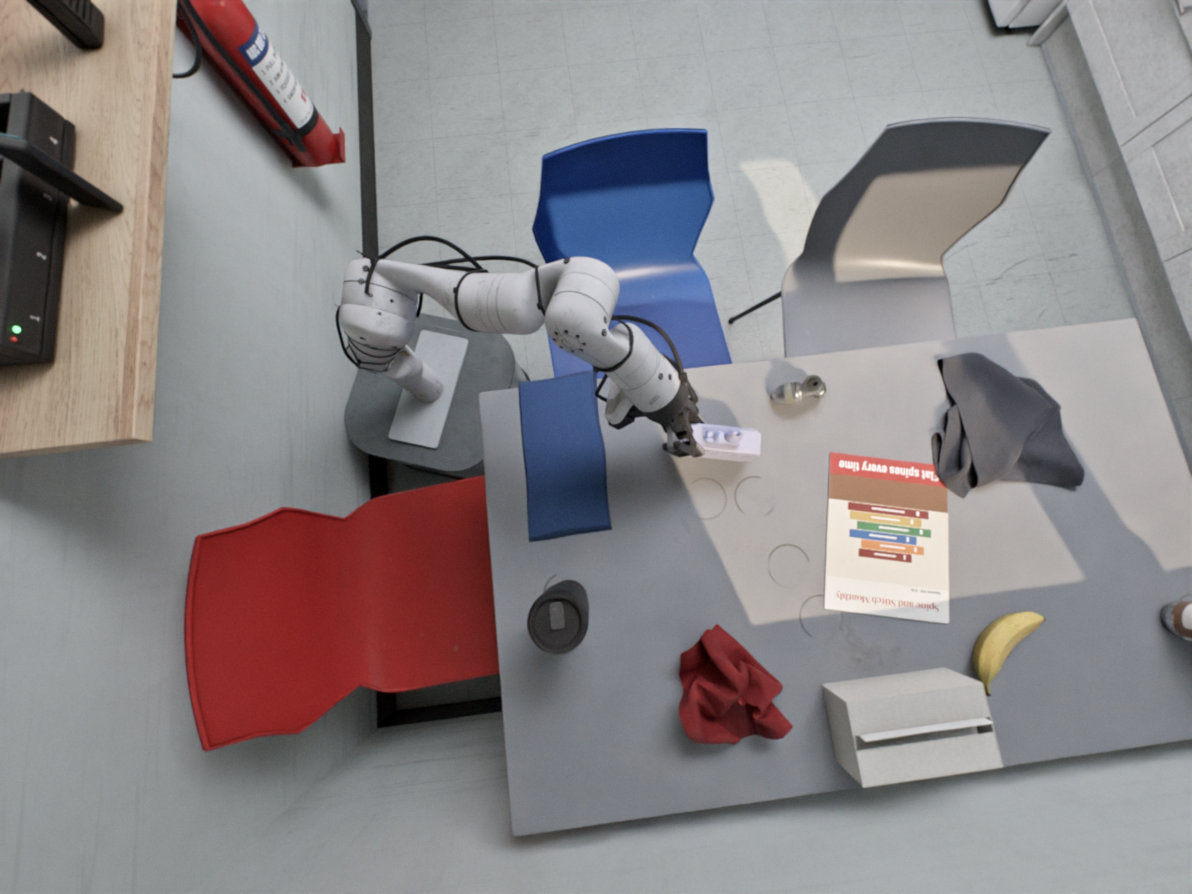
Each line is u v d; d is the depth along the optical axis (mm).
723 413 754
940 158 862
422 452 1187
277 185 1098
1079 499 733
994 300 1601
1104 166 1634
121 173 522
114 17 560
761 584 706
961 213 969
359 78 1640
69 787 553
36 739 527
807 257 1077
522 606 698
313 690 802
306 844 772
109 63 548
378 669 927
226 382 870
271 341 1011
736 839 660
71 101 538
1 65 546
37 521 553
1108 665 689
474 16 1800
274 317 1030
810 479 736
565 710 672
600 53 1773
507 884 628
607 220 953
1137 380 770
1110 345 781
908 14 1818
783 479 736
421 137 1700
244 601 723
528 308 463
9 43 552
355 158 1536
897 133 803
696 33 1793
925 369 770
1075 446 749
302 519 850
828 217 983
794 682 682
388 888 648
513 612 696
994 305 1598
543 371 1542
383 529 993
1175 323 1491
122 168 523
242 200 972
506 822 766
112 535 636
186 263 812
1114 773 700
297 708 758
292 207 1148
